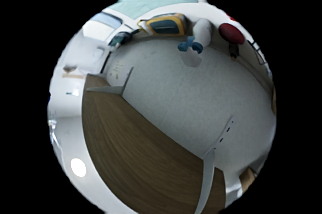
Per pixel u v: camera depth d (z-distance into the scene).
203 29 0.082
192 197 0.057
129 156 0.112
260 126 0.075
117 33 0.252
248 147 0.105
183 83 0.239
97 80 0.415
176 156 0.170
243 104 0.136
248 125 0.121
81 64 0.585
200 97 0.214
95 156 0.067
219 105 0.185
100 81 0.433
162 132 0.257
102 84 0.395
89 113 0.132
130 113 0.267
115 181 0.054
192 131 0.228
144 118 0.289
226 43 0.109
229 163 0.145
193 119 0.226
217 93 0.186
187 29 0.150
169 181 0.093
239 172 0.096
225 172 0.143
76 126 0.769
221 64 0.166
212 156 0.154
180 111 0.247
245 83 0.122
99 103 0.200
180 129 0.247
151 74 0.301
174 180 0.097
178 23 0.113
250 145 0.100
